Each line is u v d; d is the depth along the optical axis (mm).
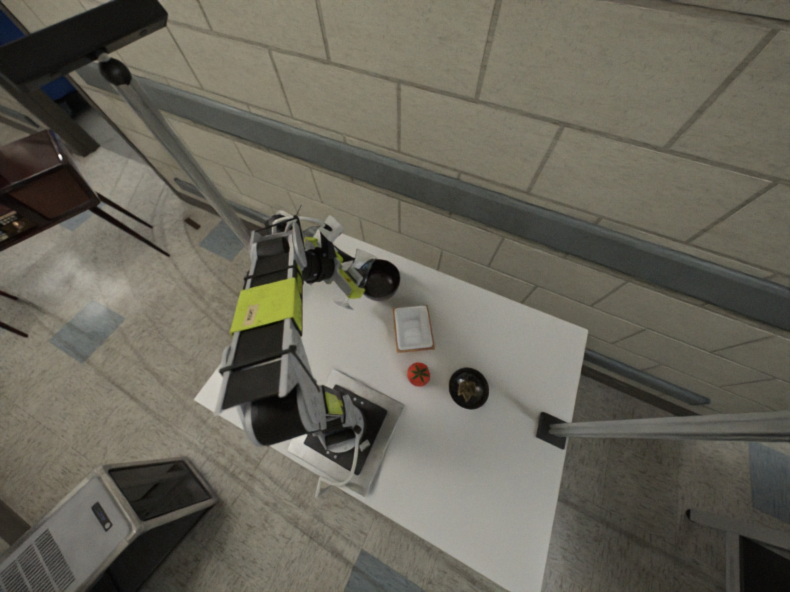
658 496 1315
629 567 1206
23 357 1647
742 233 648
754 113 488
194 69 997
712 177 587
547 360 737
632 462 1376
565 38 516
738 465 1365
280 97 927
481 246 1085
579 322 1202
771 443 1405
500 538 577
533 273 1079
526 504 602
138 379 1582
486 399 659
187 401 1527
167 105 1201
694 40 452
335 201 1278
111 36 301
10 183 1255
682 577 1190
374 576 1203
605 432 471
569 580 1190
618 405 1492
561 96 589
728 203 612
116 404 1525
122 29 306
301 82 844
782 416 256
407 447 652
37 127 2273
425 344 716
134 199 2195
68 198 1424
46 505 1328
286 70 834
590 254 851
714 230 669
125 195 2215
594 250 833
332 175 1141
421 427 670
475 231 1033
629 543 1241
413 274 858
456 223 1043
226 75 954
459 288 834
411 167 895
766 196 573
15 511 1319
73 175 1369
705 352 1013
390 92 747
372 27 641
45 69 276
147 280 1868
